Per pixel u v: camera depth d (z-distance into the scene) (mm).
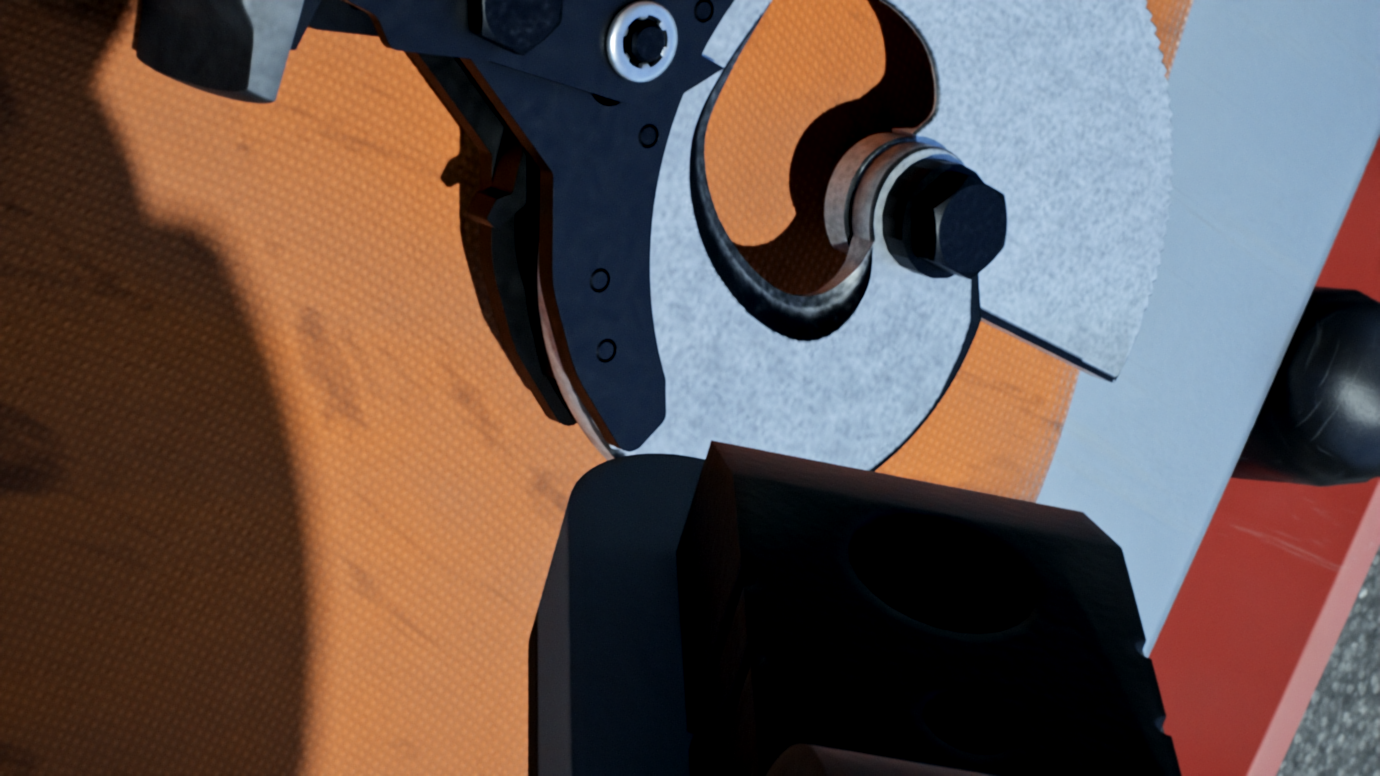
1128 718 97
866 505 103
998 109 341
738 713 94
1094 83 348
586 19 295
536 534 335
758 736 91
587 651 104
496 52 290
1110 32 348
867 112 349
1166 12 374
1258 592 788
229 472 311
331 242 312
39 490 298
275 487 314
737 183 341
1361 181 812
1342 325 404
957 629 103
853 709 93
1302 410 404
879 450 336
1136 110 353
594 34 296
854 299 330
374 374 318
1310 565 779
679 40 302
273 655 319
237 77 273
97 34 291
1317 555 779
